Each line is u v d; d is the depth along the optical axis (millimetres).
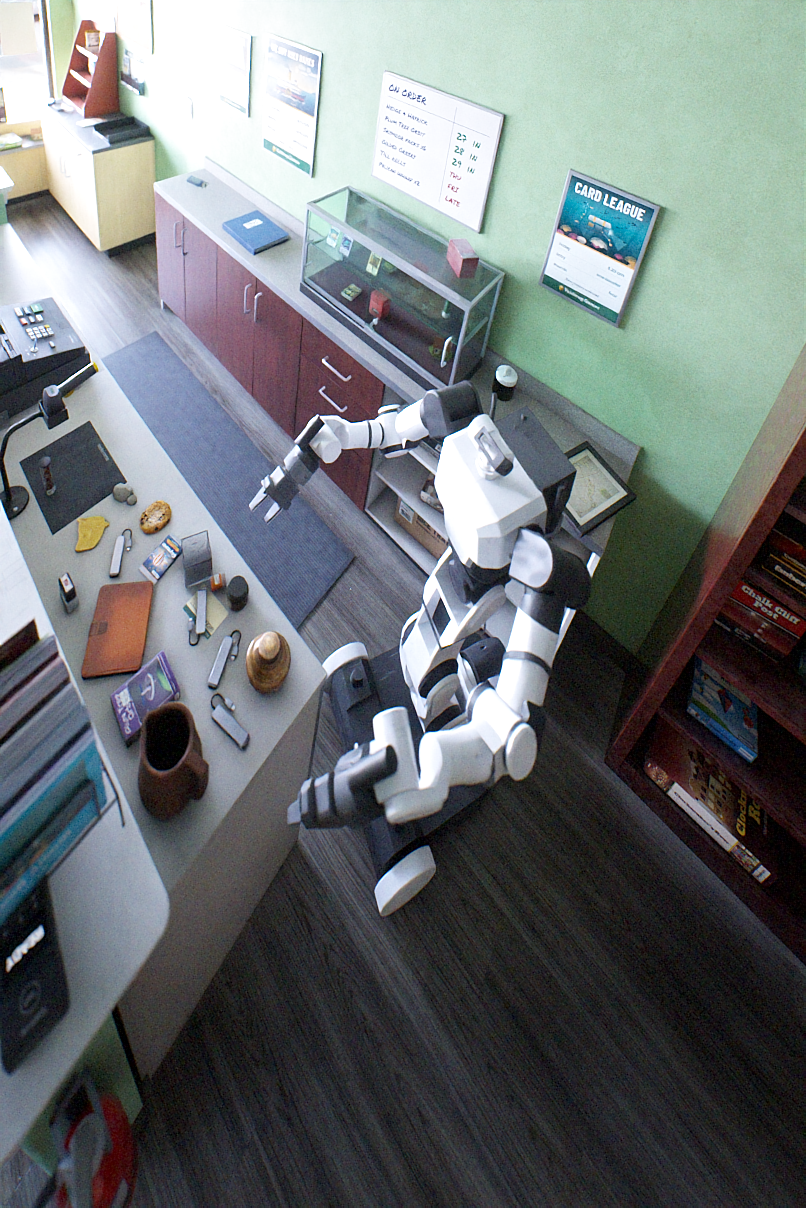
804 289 1415
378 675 1797
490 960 1366
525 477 1195
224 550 1419
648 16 1561
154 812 918
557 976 1353
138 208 4046
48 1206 996
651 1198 1086
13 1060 592
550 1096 1189
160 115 3850
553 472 1205
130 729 1037
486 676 1688
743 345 1547
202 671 1171
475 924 1421
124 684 1101
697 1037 1285
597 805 1675
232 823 1019
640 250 1698
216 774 1022
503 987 1328
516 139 1945
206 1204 1024
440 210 2237
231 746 1064
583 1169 1109
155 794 908
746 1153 1144
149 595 1277
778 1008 1336
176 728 1025
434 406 1385
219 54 3145
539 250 1966
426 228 2324
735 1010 1328
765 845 1498
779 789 1441
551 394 2024
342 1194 1054
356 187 2576
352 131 2521
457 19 2016
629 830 1628
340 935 1374
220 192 3250
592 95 1723
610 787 1719
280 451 2746
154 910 739
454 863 1523
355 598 2164
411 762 812
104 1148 698
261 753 1061
